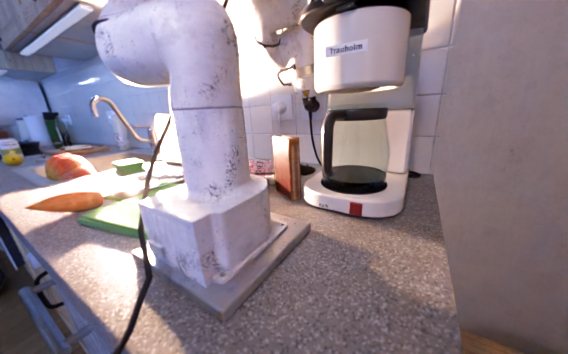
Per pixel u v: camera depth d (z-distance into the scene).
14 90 1.783
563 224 0.465
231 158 0.237
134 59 0.220
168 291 0.228
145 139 1.040
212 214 0.205
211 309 0.196
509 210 0.505
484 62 0.455
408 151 0.439
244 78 0.773
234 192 0.245
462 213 0.555
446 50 0.474
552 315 0.520
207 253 0.208
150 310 0.207
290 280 0.235
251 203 0.240
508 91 0.449
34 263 0.470
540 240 0.492
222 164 0.232
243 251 0.238
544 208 0.473
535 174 0.465
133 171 0.671
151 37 0.200
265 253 0.259
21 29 0.883
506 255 0.533
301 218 0.367
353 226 0.334
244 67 0.760
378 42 0.285
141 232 0.246
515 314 0.559
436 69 0.492
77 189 0.582
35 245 0.327
